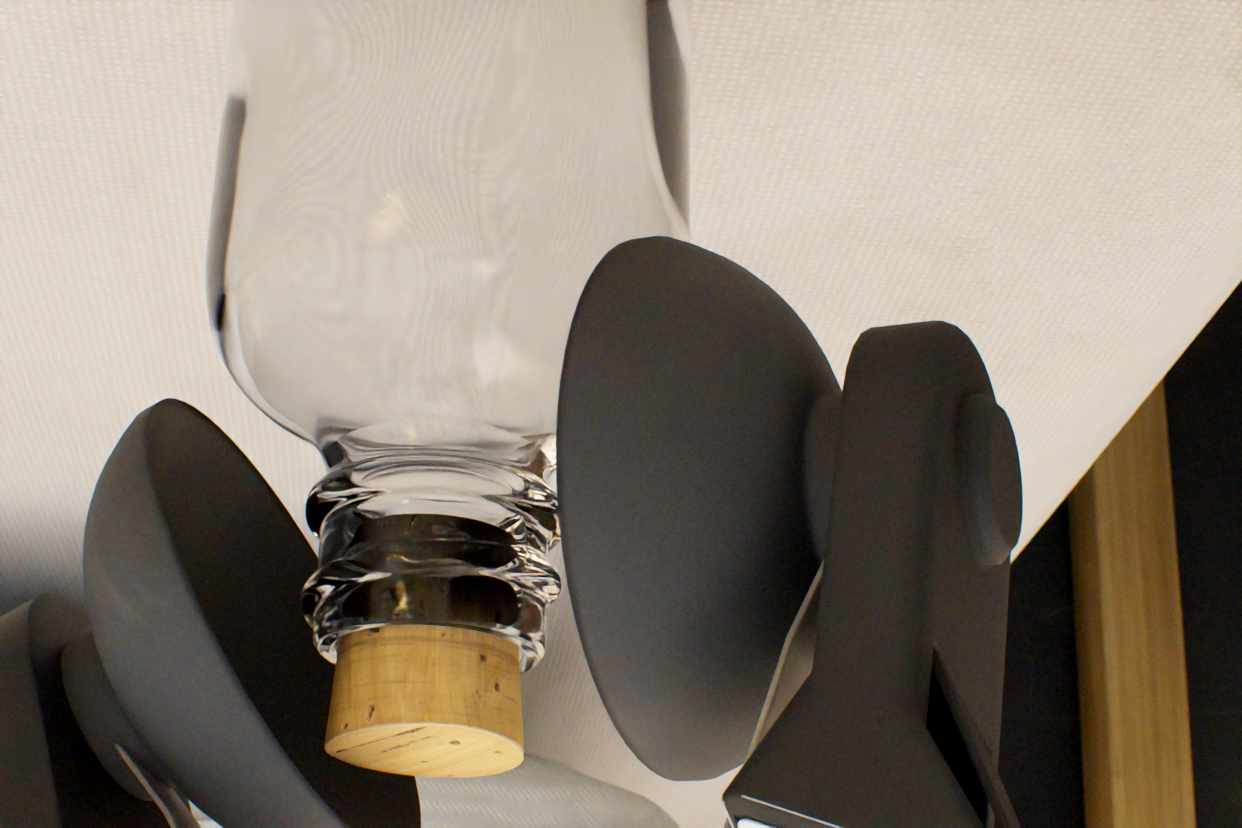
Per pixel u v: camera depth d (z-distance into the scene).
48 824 0.151
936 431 0.144
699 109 0.273
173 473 0.176
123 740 0.164
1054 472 0.400
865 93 0.269
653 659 0.145
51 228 0.304
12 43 0.260
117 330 0.336
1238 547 1.053
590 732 0.554
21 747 0.156
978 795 0.148
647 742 0.149
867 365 0.148
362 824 0.173
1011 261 0.310
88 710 0.164
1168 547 0.982
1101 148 0.280
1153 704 0.952
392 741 0.162
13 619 0.166
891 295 0.321
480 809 0.409
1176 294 0.326
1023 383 0.350
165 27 0.257
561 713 0.538
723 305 0.152
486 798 0.411
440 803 0.409
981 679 0.148
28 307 0.328
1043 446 0.380
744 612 0.147
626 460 0.143
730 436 0.146
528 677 0.509
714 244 0.307
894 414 0.145
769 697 0.145
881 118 0.274
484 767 0.169
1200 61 0.260
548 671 0.504
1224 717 1.017
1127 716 0.949
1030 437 0.374
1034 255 0.308
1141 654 0.961
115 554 0.154
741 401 0.148
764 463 0.148
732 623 0.146
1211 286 0.332
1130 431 1.003
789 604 0.149
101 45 0.260
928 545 0.139
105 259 0.313
